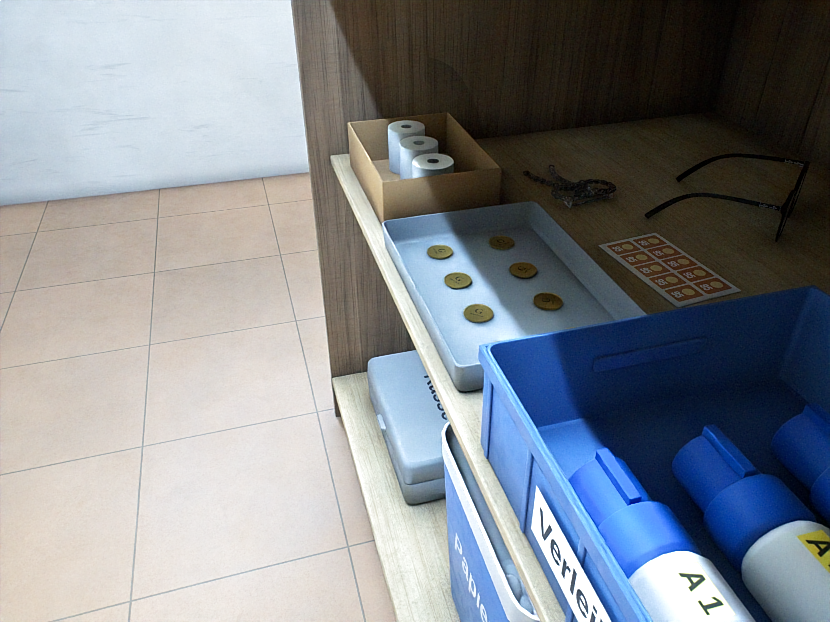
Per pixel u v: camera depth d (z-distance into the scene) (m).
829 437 0.442
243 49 1.923
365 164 0.827
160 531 1.047
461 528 0.704
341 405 1.133
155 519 1.066
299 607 0.942
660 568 0.358
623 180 0.893
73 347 1.426
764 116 1.004
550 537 0.385
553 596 0.406
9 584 0.979
